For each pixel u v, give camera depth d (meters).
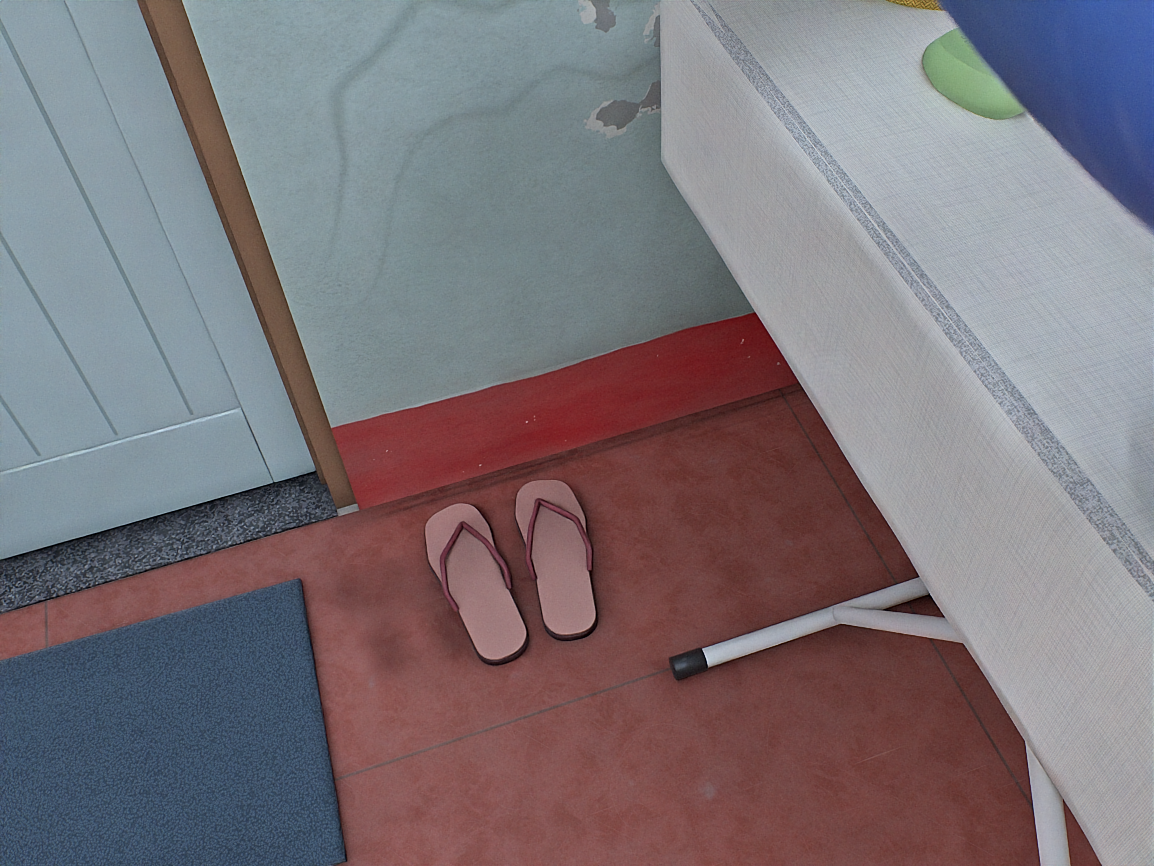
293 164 1.109
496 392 1.452
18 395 1.310
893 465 0.588
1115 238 0.531
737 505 1.514
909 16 0.663
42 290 1.217
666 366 1.525
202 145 1.076
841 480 1.533
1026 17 0.084
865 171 0.571
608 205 1.281
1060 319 0.498
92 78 1.065
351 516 1.531
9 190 1.121
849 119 0.599
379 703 1.351
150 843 1.248
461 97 1.116
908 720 1.307
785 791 1.259
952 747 1.283
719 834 1.232
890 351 0.553
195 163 1.161
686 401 1.597
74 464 1.412
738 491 1.529
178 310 1.295
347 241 1.199
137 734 1.332
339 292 1.247
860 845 1.217
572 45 1.113
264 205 1.133
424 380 1.393
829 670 1.352
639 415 1.585
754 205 0.672
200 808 1.271
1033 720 0.516
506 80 1.118
